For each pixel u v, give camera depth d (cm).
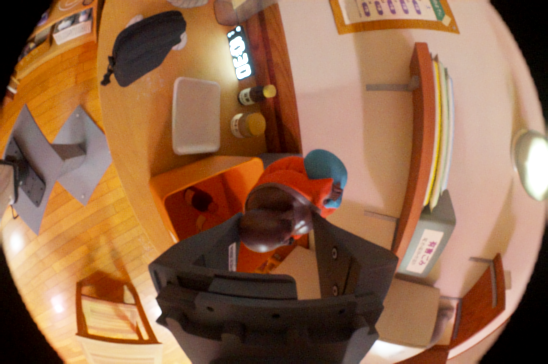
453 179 24.6
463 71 14.4
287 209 12.3
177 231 37.6
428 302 26.4
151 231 32.7
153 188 25.8
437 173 17.1
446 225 17.6
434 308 23.3
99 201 71.3
